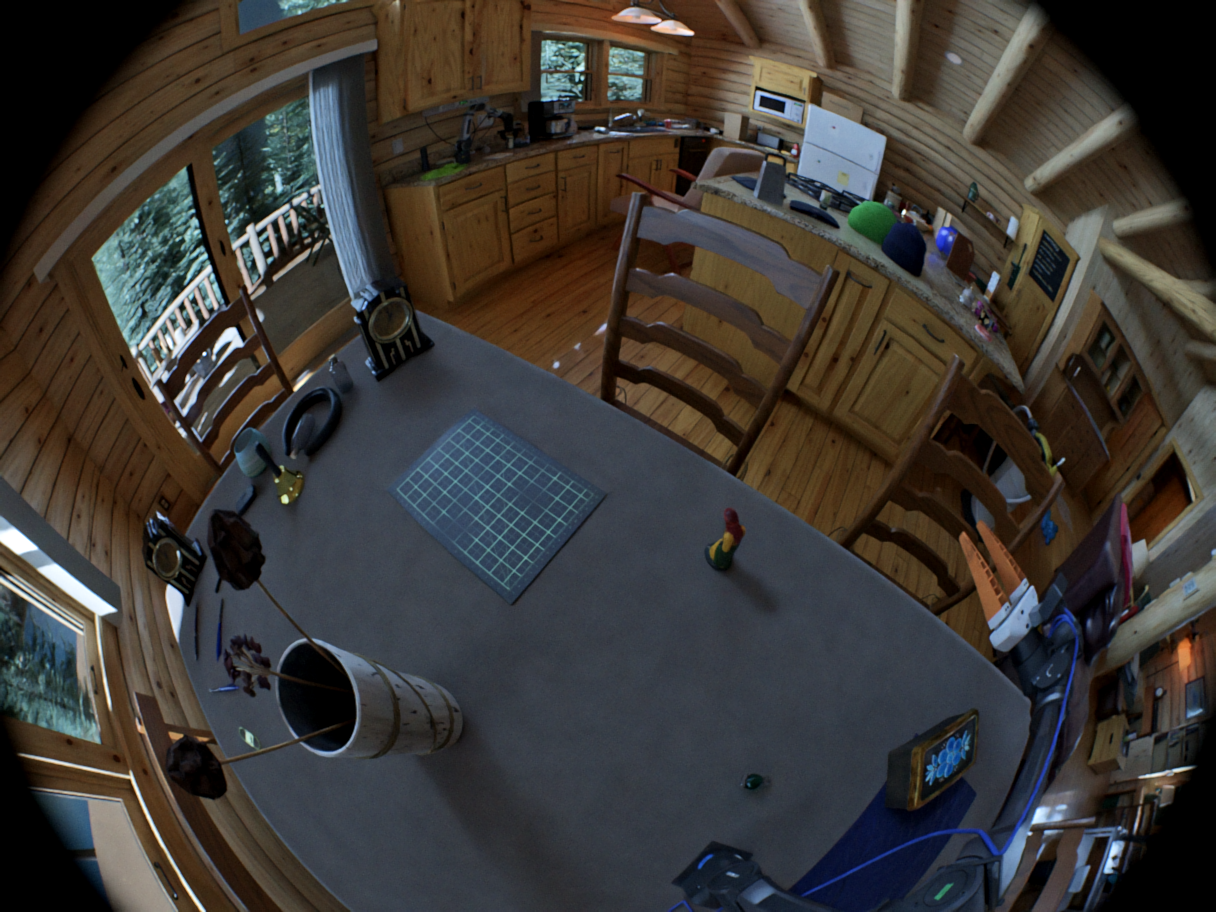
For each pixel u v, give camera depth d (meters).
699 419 1.730
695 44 1.888
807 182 1.453
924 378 1.167
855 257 1.059
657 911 0.289
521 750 0.439
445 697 0.423
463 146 1.407
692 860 0.346
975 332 0.864
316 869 0.224
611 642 0.523
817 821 0.359
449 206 1.529
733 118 2.482
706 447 1.653
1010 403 1.377
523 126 1.852
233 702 0.376
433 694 0.397
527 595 0.553
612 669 0.504
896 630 0.517
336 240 1.431
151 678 0.411
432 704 0.373
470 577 0.562
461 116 1.498
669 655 0.515
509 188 1.738
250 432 0.612
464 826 0.364
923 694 0.449
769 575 0.575
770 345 0.739
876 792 0.366
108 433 0.471
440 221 1.573
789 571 0.578
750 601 0.555
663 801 0.404
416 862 0.309
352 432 0.696
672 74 2.275
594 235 2.719
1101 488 1.320
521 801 0.397
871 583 0.559
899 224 0.905
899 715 0.437
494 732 0.449
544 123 1.819
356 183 1.275
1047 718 0.090
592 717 0.468
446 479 0.643
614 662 0.509
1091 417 1.130
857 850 0.303
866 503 1.539
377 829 0.330
